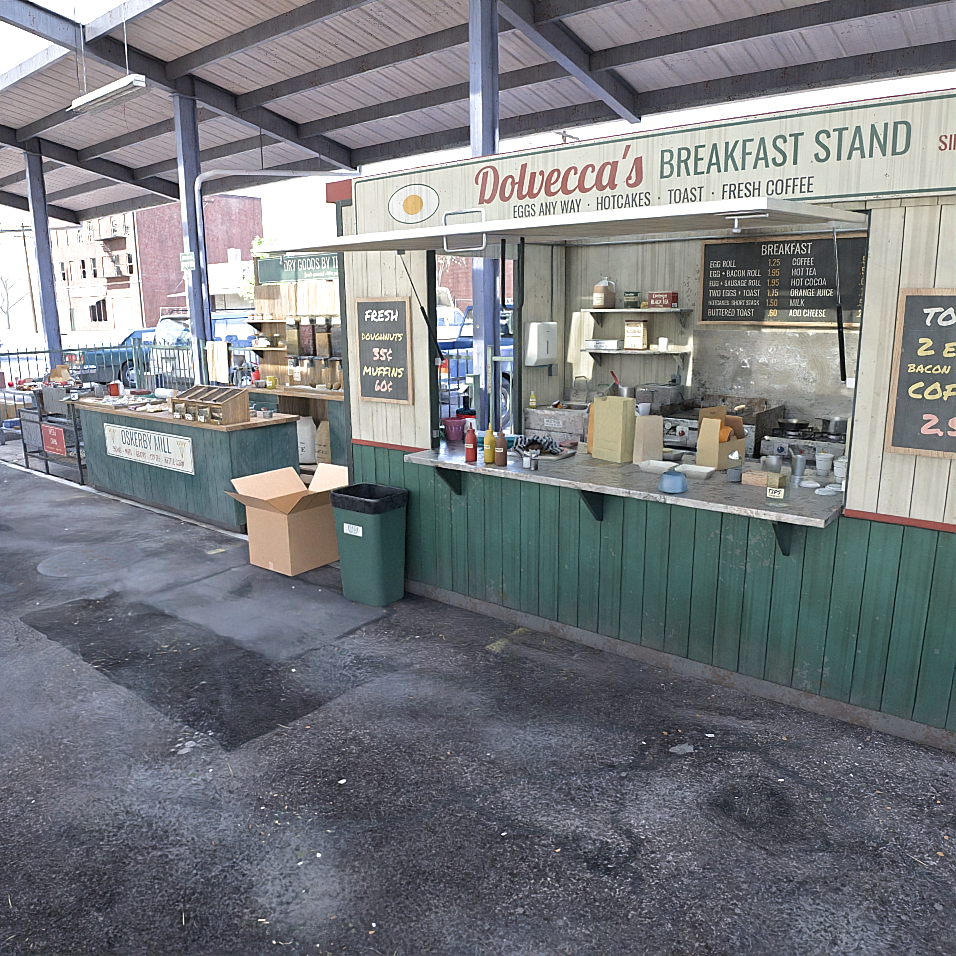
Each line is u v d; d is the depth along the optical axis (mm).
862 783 2730
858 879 2259
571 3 7270
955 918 2086
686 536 3467
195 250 10563
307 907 2198
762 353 5495
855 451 2941
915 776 2757
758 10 7141
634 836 2490
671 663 3628
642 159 3240
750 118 2930
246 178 14255
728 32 7427
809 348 5282
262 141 12146
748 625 3354
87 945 2044
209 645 3969
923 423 2756
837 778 2765
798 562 3163
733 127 2977
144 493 6745
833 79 7868
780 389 5462
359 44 8840
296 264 8015
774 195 2931
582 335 6408
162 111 11550
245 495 4845
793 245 5203
